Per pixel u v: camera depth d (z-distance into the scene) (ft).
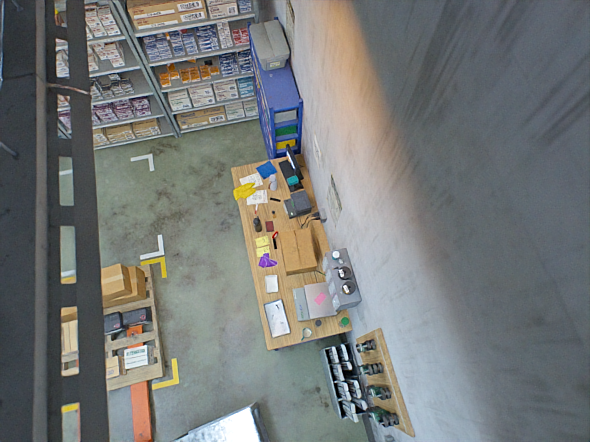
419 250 4.862
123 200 15.255
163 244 14.573
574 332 2.605
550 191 2.537
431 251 4.520
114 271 12.299
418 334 5.565
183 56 12.569
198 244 14.564
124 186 15.482
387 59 4.579
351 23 5.522
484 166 3.170
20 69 4.047
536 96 2.483
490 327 3.618
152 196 15.311
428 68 3.706
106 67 12.417
